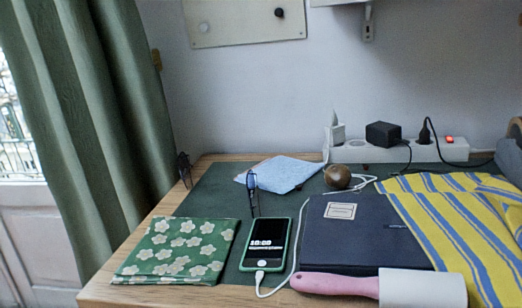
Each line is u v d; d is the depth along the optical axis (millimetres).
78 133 898
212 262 637
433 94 914
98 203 964
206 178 953
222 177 947
